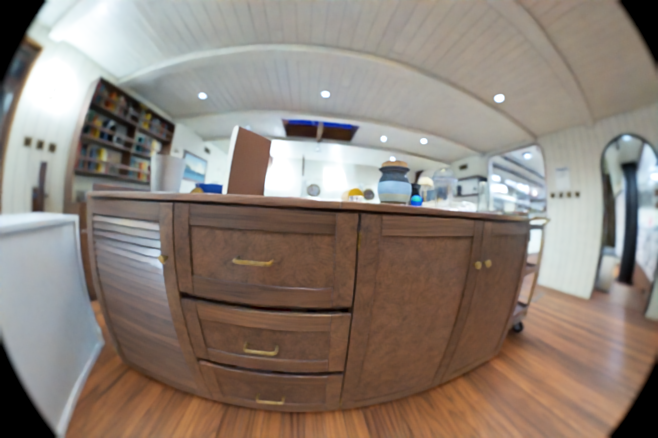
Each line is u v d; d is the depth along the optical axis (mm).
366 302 427
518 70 703
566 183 1054
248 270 392
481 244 487
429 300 464
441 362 483
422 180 1103
